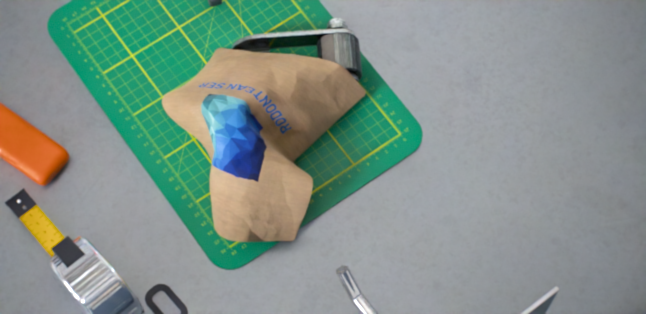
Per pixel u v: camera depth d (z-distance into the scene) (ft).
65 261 3.200
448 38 3.702
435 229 3.474
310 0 3.734
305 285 3.408
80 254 3.208
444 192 3.516
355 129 3.575
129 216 3.479
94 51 3.662
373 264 3.433
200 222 3.463
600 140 3.581
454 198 3.509
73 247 3.215
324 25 3.702
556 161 3.555
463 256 3.444
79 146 3.558
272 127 3.431
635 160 3.559
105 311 3.162
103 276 3.167
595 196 3.516
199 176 3.515
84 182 3.516
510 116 3.607
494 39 3.702
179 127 3.572
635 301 3.400
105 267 3.175
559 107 3.620
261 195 3.304
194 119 3.375
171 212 3.485
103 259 3.187
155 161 3.531
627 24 3.726
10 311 3.372
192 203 3.484
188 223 3.462
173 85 3.622
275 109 3.404
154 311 3.370
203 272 3.419
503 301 3.397
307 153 3.545
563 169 3.546
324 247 3.450
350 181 3.514
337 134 3.568
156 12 3.713
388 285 3.411
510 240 3.463
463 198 3.509
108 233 3.460
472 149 3.567
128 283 3.405
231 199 3.304
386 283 3.413
